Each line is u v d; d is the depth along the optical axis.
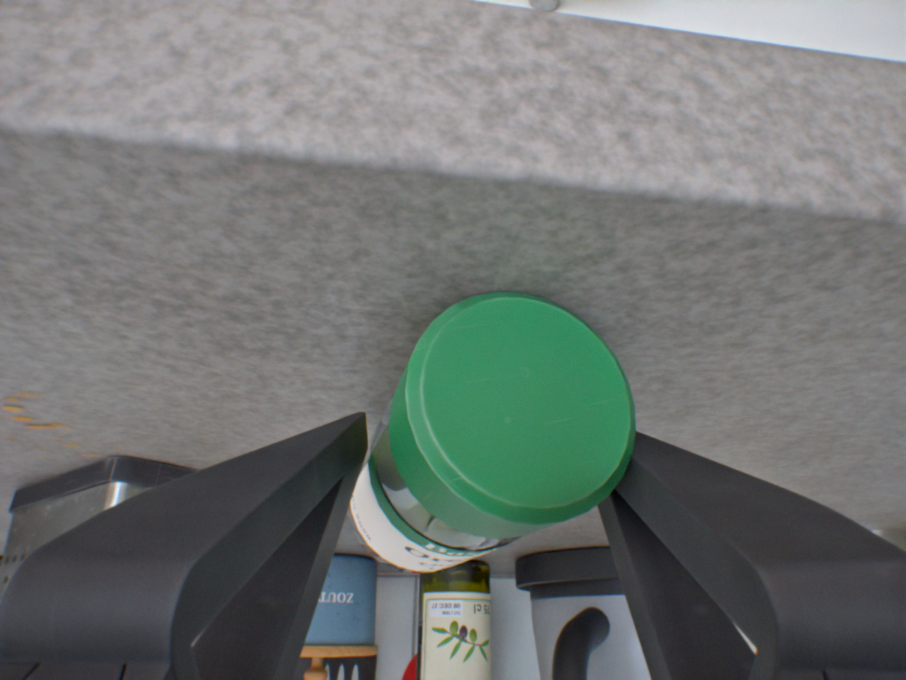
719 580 0.078
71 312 0.128
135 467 0.229
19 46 0.087
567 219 0.100
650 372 0.156
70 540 0.074
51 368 0.155
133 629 0.066
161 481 0.235
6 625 0.067
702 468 0.102
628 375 0.158
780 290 0.120
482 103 0.096
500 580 0.654
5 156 0.086
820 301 0.123
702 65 0.108
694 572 0.085
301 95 0.091
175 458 0.233
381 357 0.148
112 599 0.067
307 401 0.176
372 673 0.571
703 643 0.099
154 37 0.092
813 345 0.142
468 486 0.098
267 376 0.159
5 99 0.082
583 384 0.113
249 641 0.100
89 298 0.123
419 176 0.090
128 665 0.066
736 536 0.077
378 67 0.096
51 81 0.085
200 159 0.087
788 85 0.109
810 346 0.142
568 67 0.102
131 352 0.146
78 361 0.151
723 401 0.176
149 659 0.067
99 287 0.119
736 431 0.201
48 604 0.067
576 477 0.104
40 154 0.086
